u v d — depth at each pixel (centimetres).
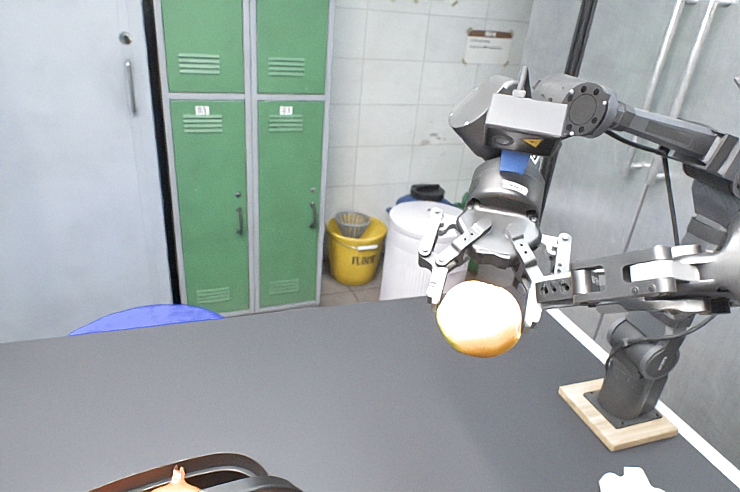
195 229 188.3
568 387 87.3
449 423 79.6
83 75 147.8
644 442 79.1
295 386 83.9
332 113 236.6
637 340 75.3
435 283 48.2
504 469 72.8
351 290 245.8
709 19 118.4
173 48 159.4
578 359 96.8
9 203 155.6
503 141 47.2
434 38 238.4
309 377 86.1
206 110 171.1
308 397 82.0
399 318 103.7
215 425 75.3
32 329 175.6
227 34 163.2
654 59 138.1
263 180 189.4
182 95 166.4
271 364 88.1
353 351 93.1
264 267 206.0
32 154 152.0
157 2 152.5
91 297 178.1
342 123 240.6
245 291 207.8
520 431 79.4
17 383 79.2
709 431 133.8
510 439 77.8
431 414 81.0
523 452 75.8
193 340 92.0
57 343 88.1
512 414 82.5
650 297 31.6
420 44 237.2
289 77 176.2
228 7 159.9
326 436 75.3
